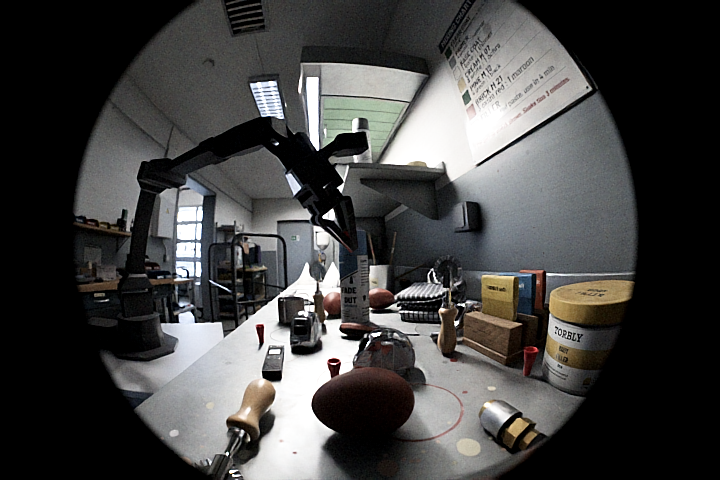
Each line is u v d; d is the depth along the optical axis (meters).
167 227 1.900
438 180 0.834
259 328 0.324
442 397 0.166
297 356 0.285
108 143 0.916
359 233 0.468
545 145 0.329
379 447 0.109
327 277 1.233
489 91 0.457
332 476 0.080
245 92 1.753
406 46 0.952
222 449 0.086
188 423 0.100
